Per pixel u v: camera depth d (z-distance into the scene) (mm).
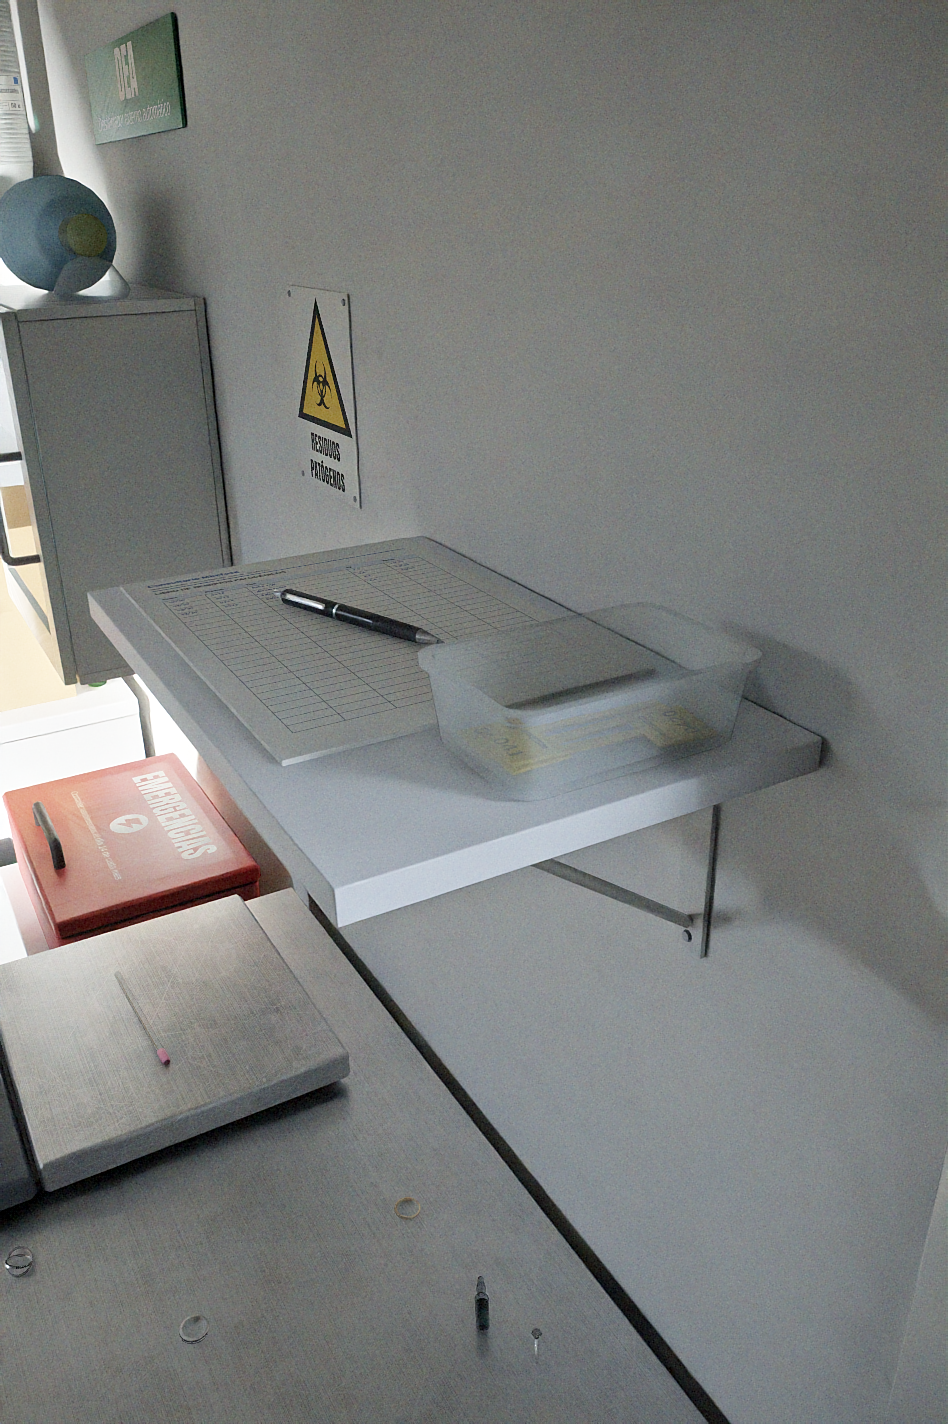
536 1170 936
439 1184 925
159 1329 807
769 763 518
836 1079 580
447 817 468
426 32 699
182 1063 1001
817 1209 617
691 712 559
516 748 507
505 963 900
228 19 969
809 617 525
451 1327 806
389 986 1156
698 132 517
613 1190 824
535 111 621
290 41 871
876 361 460
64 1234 883
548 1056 869
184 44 1076
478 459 761
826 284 473
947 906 490
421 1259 859
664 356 573
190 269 1209
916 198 426
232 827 1592
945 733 471
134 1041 1028
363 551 807
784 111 471
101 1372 777
